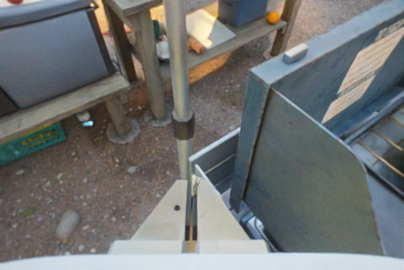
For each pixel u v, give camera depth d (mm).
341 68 385
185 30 226
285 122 255
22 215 1346
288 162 282
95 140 1622
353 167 210
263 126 290
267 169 327
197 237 101
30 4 1008
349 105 549
